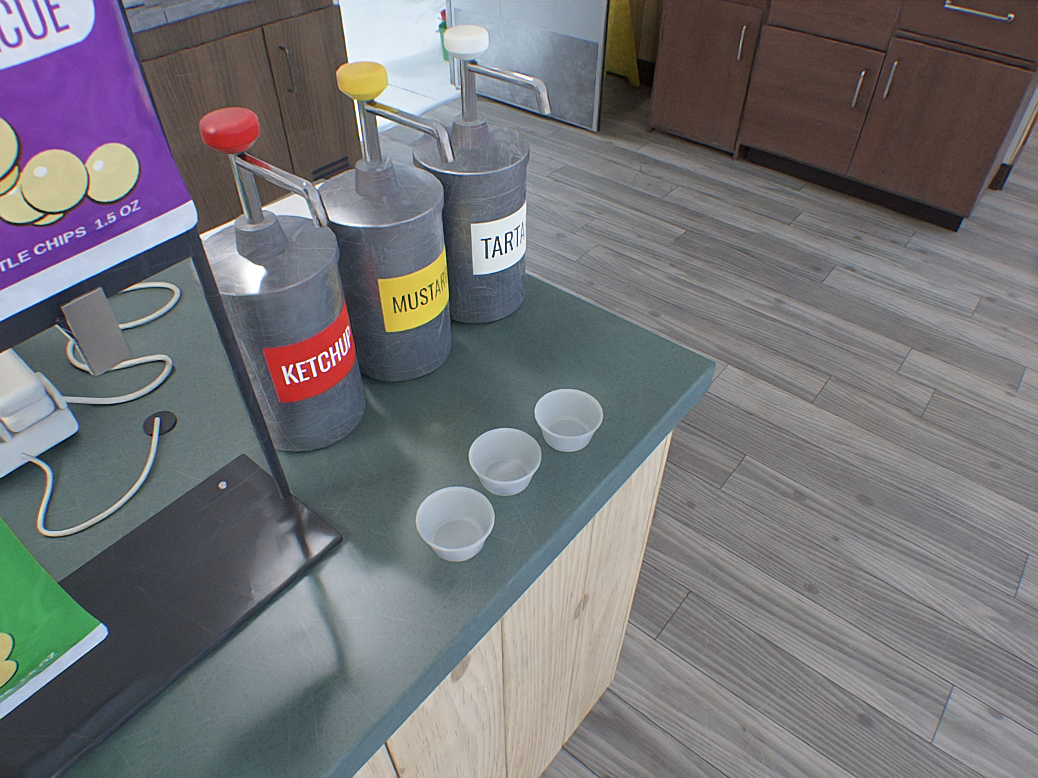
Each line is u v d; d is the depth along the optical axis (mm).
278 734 454
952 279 2423
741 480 1768
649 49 3636
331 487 605
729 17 2744
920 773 1253
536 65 3252
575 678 1032
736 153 3055
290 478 612
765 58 2686
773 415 1935
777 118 2788
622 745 1302
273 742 450
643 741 1307
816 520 1677
